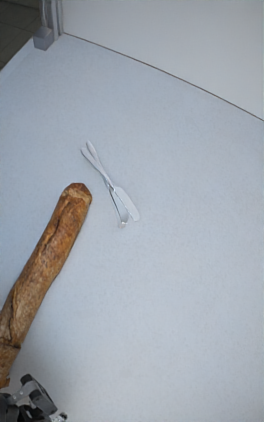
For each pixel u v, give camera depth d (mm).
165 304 527
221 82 688
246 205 610
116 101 697
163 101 705
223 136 675
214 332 510
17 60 746
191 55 674
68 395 460
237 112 707
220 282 546
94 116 677
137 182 617
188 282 544
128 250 562
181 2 585
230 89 689
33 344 489
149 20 654
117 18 687
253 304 532
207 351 497
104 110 685
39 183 606
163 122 680
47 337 495
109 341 499
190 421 450
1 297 516
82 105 688
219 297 535
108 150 643
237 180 632
